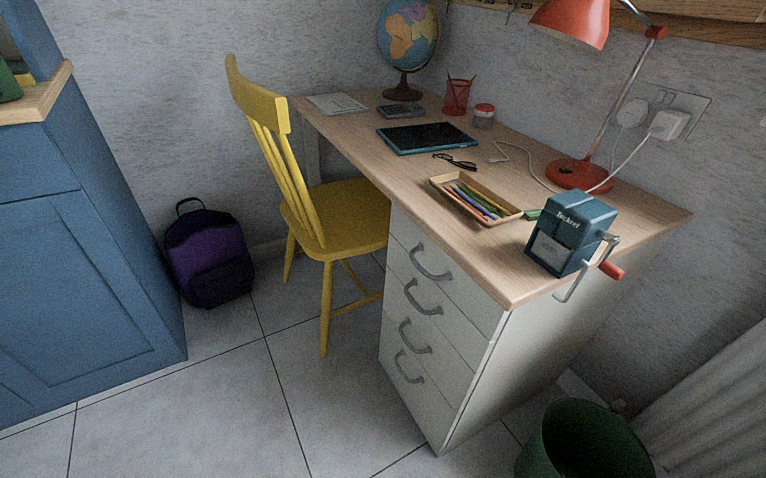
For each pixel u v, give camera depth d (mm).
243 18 1033
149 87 1022
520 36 943
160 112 1073
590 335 983
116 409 1060
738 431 671
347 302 1428
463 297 620
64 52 892
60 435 998
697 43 634
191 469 943
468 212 642
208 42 1027
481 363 635
